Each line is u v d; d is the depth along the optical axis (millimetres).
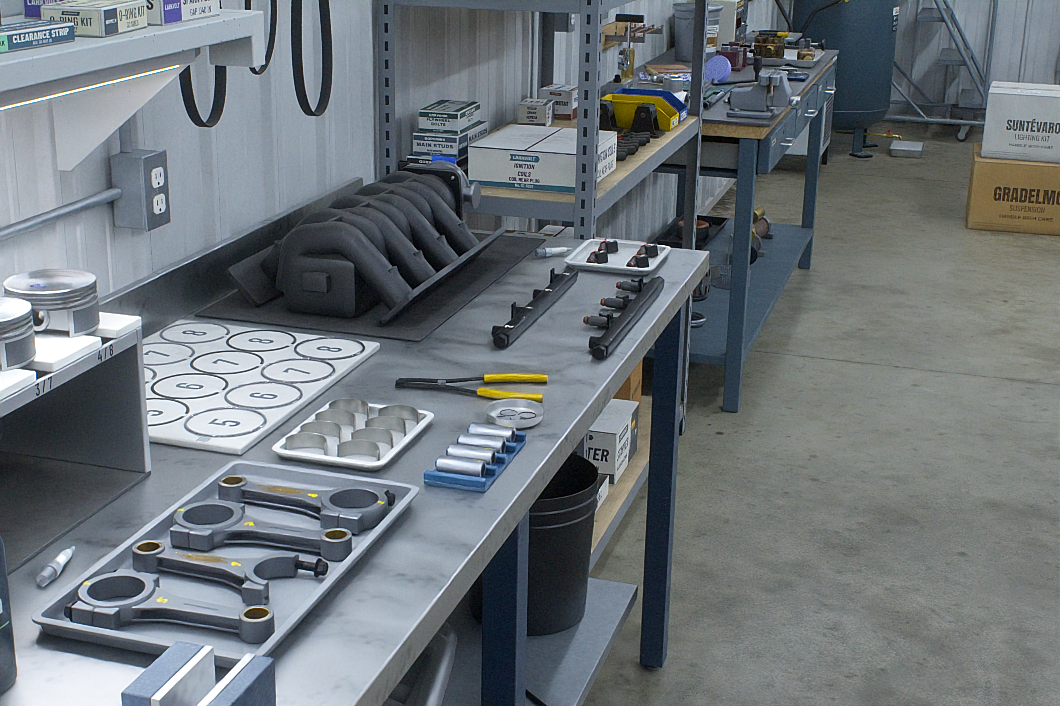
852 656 3256
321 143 2960
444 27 3532
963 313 5754
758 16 8225
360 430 1926
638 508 3978
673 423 2995
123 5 1793
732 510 3976
